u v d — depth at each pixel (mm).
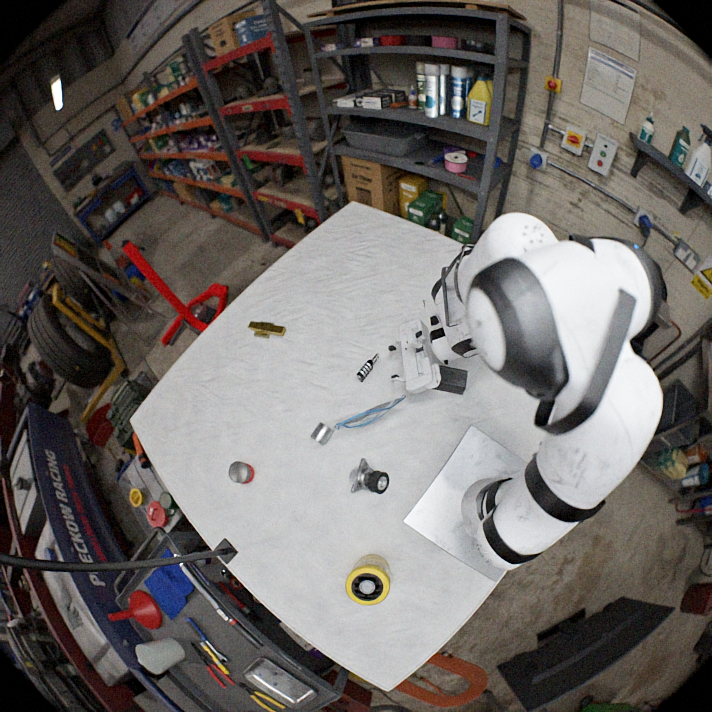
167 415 878
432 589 562
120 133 2792
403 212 1618
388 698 815
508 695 670
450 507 650
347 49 712
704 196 319
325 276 1071
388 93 958
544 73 583
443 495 668
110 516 1399
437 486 681
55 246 1048
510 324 177
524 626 948
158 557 653
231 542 667
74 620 445
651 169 547
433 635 493
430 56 817
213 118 1404
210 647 498
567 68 488
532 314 168
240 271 2427
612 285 156
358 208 1262
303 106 1516
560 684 403
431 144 1221
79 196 2812
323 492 720
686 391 881
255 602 837
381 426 787
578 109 618
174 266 2671
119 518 1473
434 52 578
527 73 628
